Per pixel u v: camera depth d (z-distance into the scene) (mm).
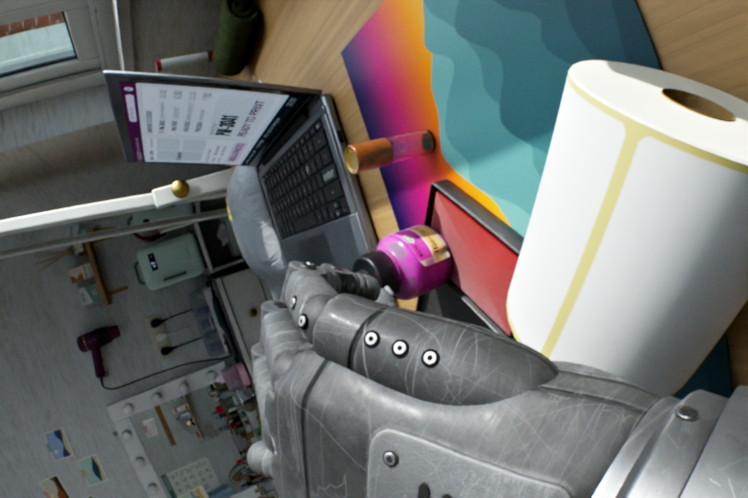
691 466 50
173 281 1755
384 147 303
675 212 107
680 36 160
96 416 1818
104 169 1271
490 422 75
